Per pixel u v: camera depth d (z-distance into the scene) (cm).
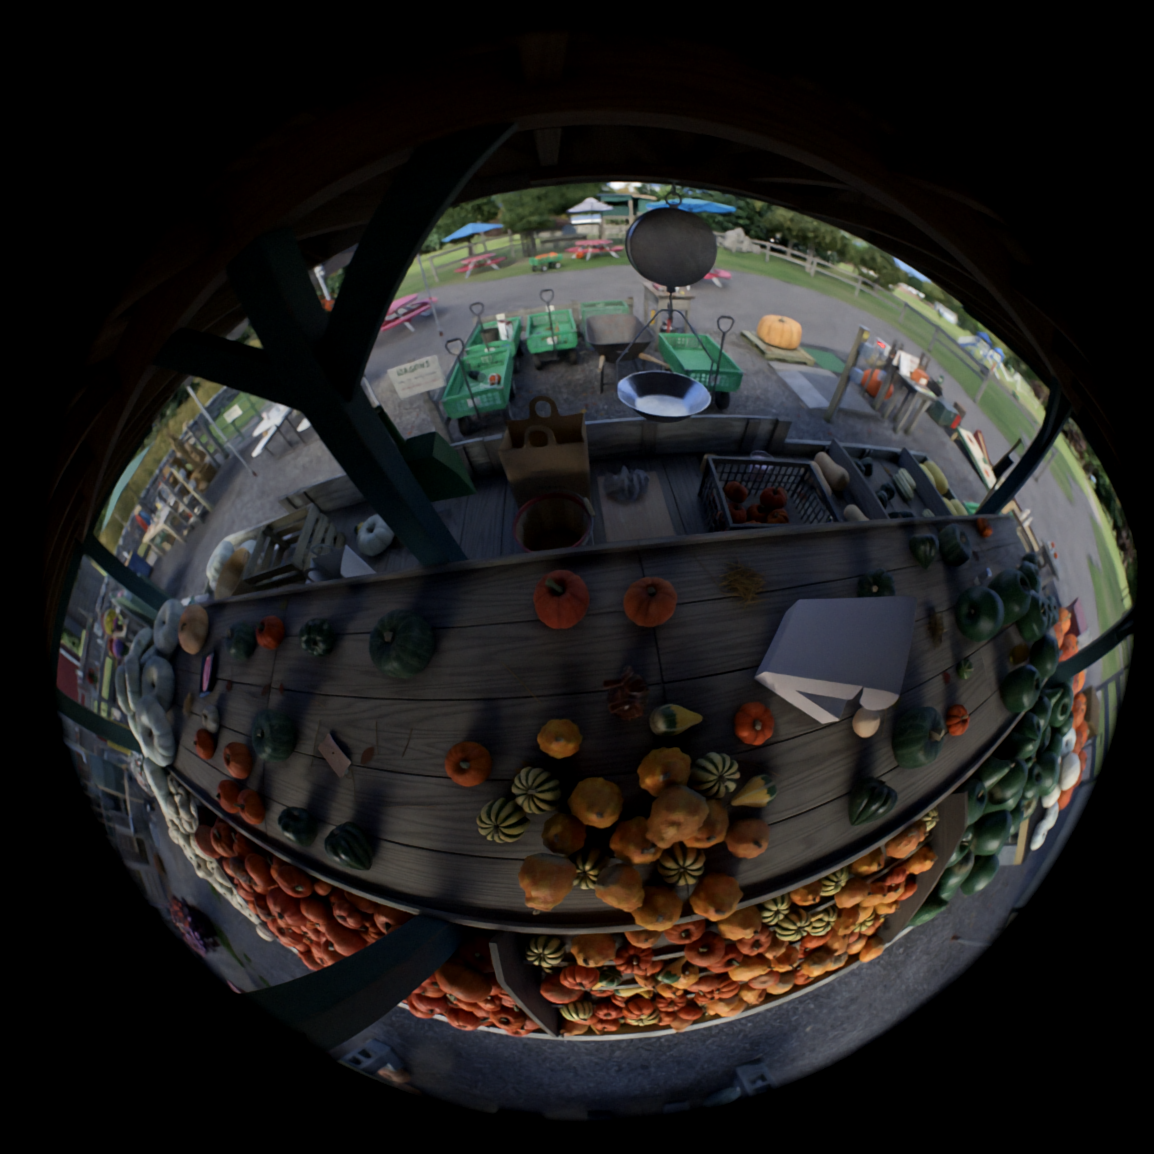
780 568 79.3
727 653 69.8
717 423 140.5
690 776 55.2
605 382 338.6
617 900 36.9
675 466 152.5
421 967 23.9
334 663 74.0
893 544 79.9
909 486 131.2
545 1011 34.0
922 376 221.9
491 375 285.1
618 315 309.9
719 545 84.1
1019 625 51.4
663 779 47.5
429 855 50.1
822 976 30.3
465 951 37.8
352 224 34.3
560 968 42.3
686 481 147.1
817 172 16.2
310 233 23.7
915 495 137.5
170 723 57.1
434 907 43.0
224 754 48.6
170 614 73.8
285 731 58.6
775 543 83.2
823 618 57.7
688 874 42.6
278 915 25.3
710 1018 30.4
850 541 81.7
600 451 153.0
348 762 59.7
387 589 84.8
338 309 28.4
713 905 35.6
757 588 77.1
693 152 42.8
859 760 52.4
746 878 43.9
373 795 56.7
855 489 133.7
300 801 53.4
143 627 227.0
